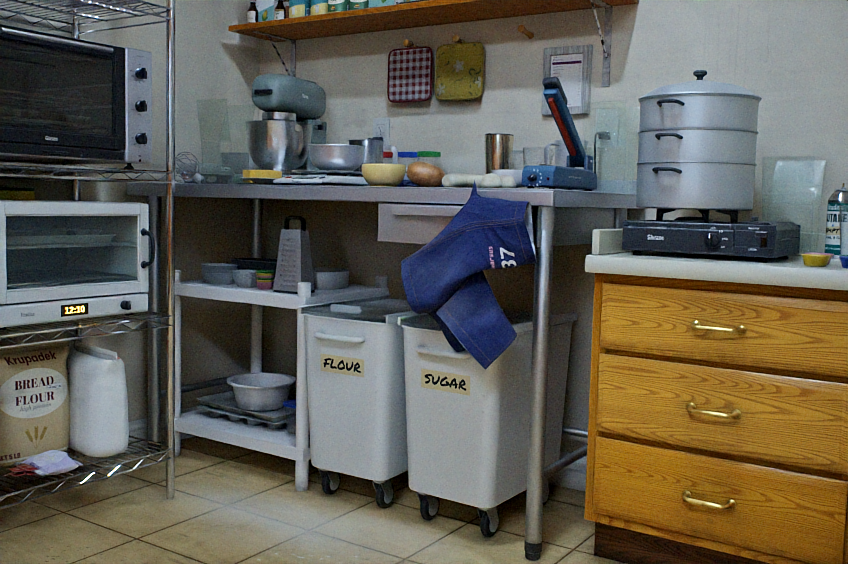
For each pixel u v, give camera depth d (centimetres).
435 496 235.7
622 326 198.4
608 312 200.1
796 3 224.4
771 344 180.6
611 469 201.8
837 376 175.8
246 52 323.1
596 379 204.8
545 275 205.0
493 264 196.8
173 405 245.2
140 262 238.4
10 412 225.0
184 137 301.5
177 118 298.4
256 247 321.2
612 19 251.8
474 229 200.0
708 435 188.9
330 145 247.2
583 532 230.5
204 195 259.5
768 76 229.2
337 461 244.0
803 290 178.5
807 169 225.2
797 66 225.1
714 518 189.2
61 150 215.2
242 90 322.7
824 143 222.6
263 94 267.7
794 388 178.6
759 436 183.0
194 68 303.1
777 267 177.1
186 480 264.1
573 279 263.2
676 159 199.5
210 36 308.1
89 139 221.3
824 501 176.7
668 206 201.3
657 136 199.8
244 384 297.7
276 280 261.6
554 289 266.9
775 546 182.5
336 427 243.0
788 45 226.1
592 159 233.3
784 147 228.0
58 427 236.0
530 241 193.8
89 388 233.3
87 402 233.8
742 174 199.5
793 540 180.4
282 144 268.7
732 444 186.2
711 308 187.0
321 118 314.0
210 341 318.1
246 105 324.9
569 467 266.4
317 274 271.9
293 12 290.2
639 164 210.4
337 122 310.1
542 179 207.5
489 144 258.5
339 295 264.2
